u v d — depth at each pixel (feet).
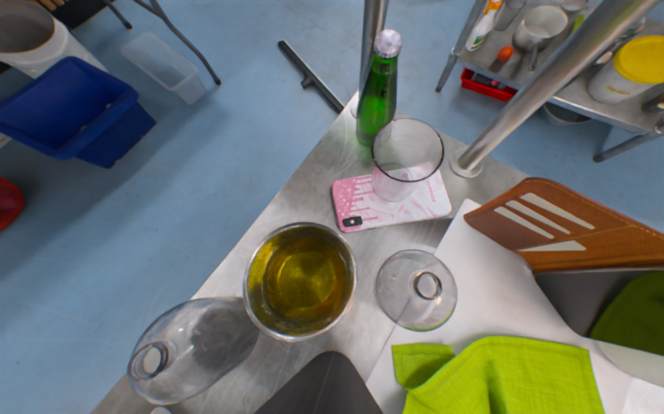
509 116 0.980
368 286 1.188
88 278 4.067
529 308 1.164
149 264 4.115
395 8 5.687
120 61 5.212
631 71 3.615
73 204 4.395
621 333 0.947
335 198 1.278
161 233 4.254
